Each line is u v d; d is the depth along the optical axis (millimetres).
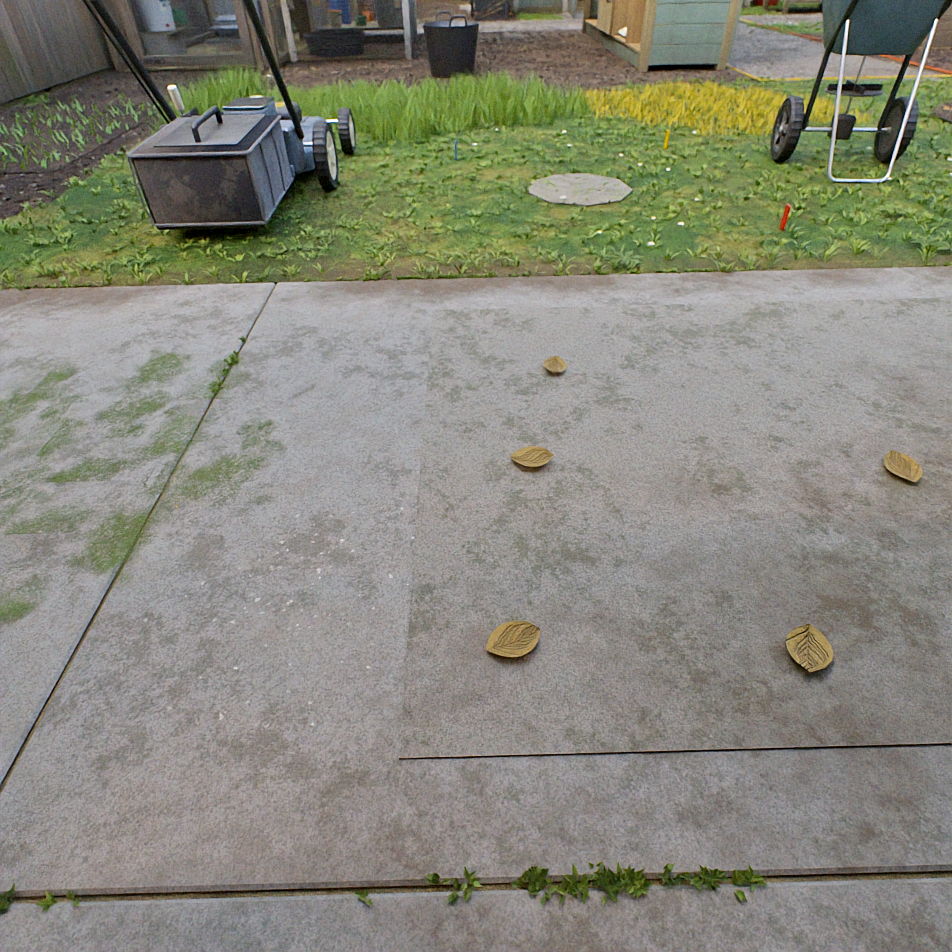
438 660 748
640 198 2115
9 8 3619
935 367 1239
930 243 1717
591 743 667
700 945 533
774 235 1826
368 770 652
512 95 3285
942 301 1464
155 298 1560
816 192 2115
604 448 1058
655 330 1379
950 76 3864
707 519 923
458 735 676
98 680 739
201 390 1225
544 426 1110
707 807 618
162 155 1679
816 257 1694
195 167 1708
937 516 920
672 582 833
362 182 2319
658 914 551
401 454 1060
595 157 2492
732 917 548
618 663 741
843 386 1192
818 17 7008
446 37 3969
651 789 633
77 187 2333
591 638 768
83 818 621
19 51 3691
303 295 1559
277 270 1689
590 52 5045
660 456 1039
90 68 4392
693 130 2825
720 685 716
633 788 634
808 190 2109
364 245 1815
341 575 857
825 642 745
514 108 3079
